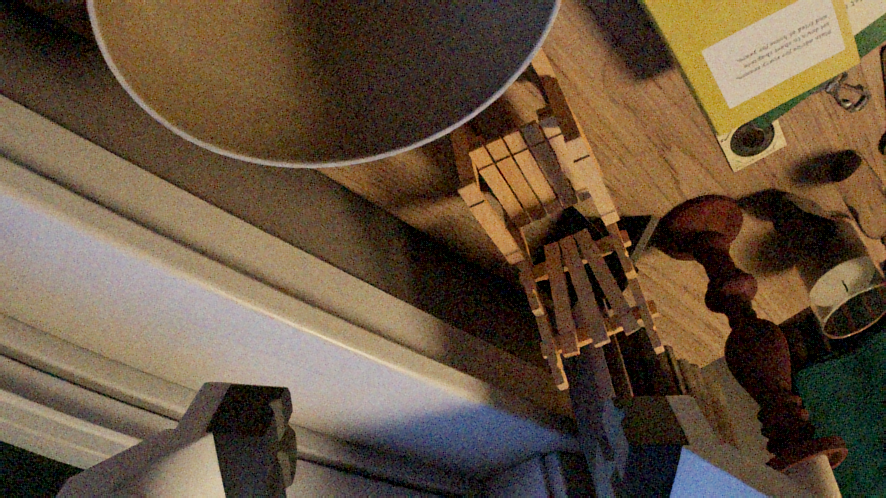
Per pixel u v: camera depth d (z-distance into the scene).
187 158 0.358
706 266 0.524
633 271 0.396
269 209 0.397
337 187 0.468
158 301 0.287
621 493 0.101
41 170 0.253
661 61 0.407
